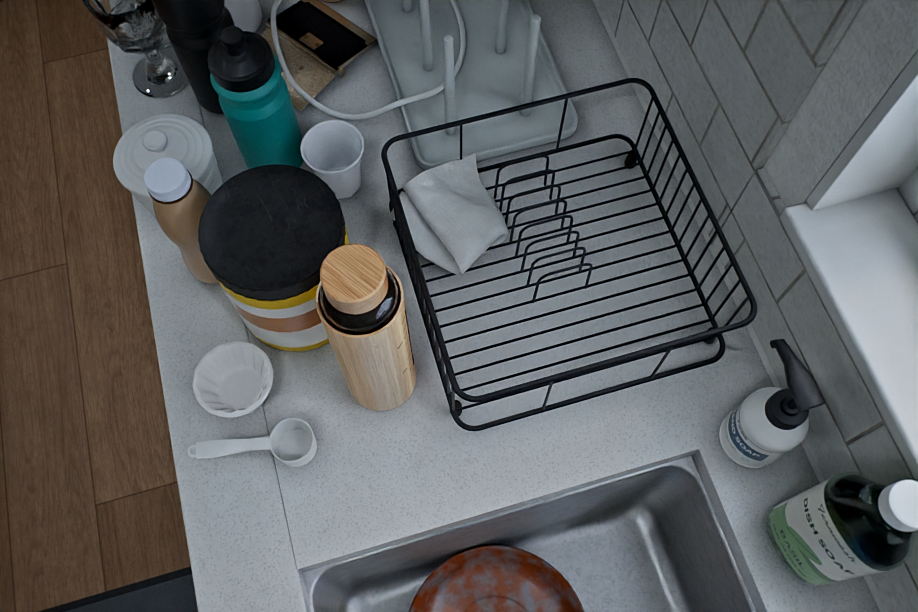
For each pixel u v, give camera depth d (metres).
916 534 0.690
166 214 0.787
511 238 0.900
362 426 0.849
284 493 0.823
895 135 0.636
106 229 1.984
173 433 0.848
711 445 0.838
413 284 0.886
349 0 1.076
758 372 0.868
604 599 0.998
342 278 0.631
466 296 0.906
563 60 1.033
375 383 0.771
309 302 0.780
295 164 0.957
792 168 0.741
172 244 0.935
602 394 0.836
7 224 1.993
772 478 0.824
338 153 0.954
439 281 0.914
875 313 0.689
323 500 0.819
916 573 0.705
